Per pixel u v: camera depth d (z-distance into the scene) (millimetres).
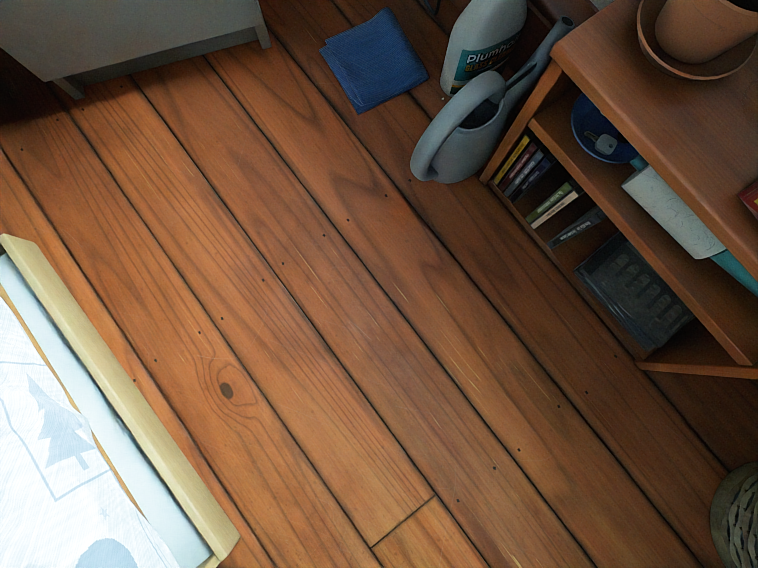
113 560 220
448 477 515
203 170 580
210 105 596
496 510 509
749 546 444
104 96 598
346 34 598
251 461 518
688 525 507
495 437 524
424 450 520
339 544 503
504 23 479
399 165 582
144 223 572
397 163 583
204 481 513
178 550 471
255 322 546
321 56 610
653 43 314
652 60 309
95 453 272
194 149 585
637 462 518
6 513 191
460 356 540
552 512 509
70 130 590
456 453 519
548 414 528
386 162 583
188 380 534
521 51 568
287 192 575
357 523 506
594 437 524
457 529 506
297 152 585
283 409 528
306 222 568
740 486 488
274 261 559
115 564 219
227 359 538
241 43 611
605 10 324
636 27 322
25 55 488
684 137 307
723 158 304
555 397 531
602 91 313
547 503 517
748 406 530
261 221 568
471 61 518
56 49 493
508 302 551
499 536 504
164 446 493
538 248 563
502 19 472
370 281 555
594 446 522
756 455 521
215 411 528
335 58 591
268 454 519
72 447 251
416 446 521
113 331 543
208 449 520
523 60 576
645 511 510
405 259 560
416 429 524
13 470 206
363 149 587
